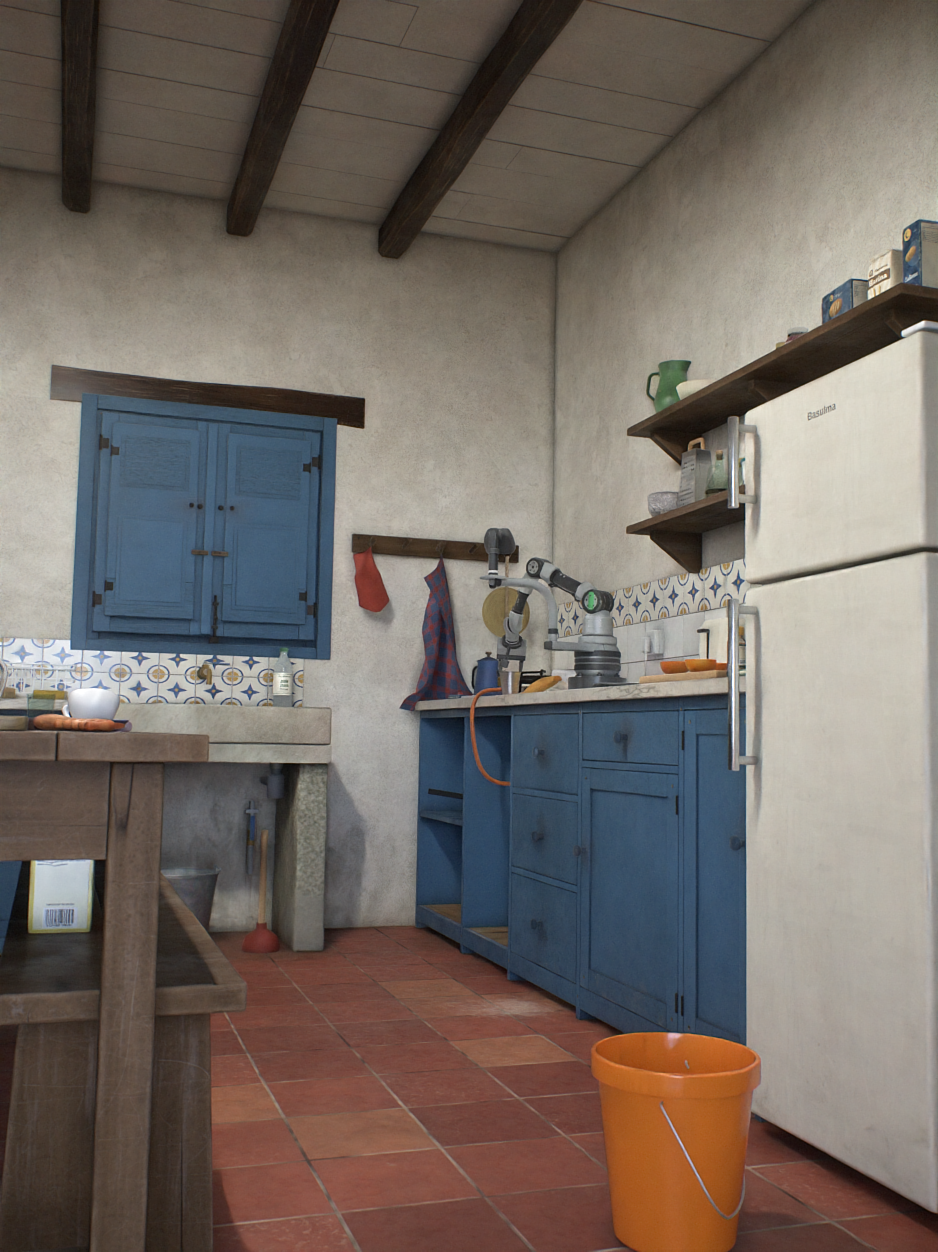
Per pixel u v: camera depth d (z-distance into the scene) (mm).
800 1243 1847
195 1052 1608
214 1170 2109
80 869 1875
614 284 4714
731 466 2427
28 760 1326
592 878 3263
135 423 4635
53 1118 1545
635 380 4494
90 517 4581
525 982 3777
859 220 3229
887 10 3154
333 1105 2491
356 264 5010
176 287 4766
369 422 4977
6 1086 2582
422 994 3575
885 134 3139
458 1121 2402
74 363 4618
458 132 4014
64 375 4595
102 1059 1366
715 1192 1775
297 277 4926
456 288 5145
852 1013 2073
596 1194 2030
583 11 3547
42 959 1646
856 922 2074
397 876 4864
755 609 2417
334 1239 1830
